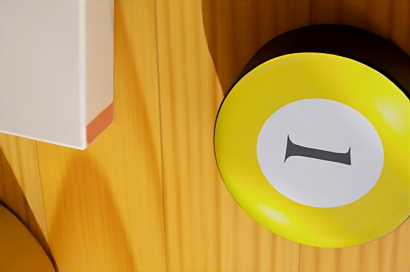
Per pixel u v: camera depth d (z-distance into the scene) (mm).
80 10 182
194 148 209
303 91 173
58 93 193
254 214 190
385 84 166
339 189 180
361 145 174
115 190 223
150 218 224
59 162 225
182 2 193
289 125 177
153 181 218
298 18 185
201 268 226
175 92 204
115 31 202
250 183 187
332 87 170
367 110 170
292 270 216
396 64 172
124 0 197
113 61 205
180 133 209
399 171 173
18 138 227
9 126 203
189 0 192
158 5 195
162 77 203
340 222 184
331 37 174
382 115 169
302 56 169
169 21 196
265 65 173
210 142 207
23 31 189
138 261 232
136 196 222
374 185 177
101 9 191
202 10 192
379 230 181
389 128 170
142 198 222
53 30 186
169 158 213
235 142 183
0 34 191
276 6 185
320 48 169
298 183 183
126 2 197
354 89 169
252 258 218
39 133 200
